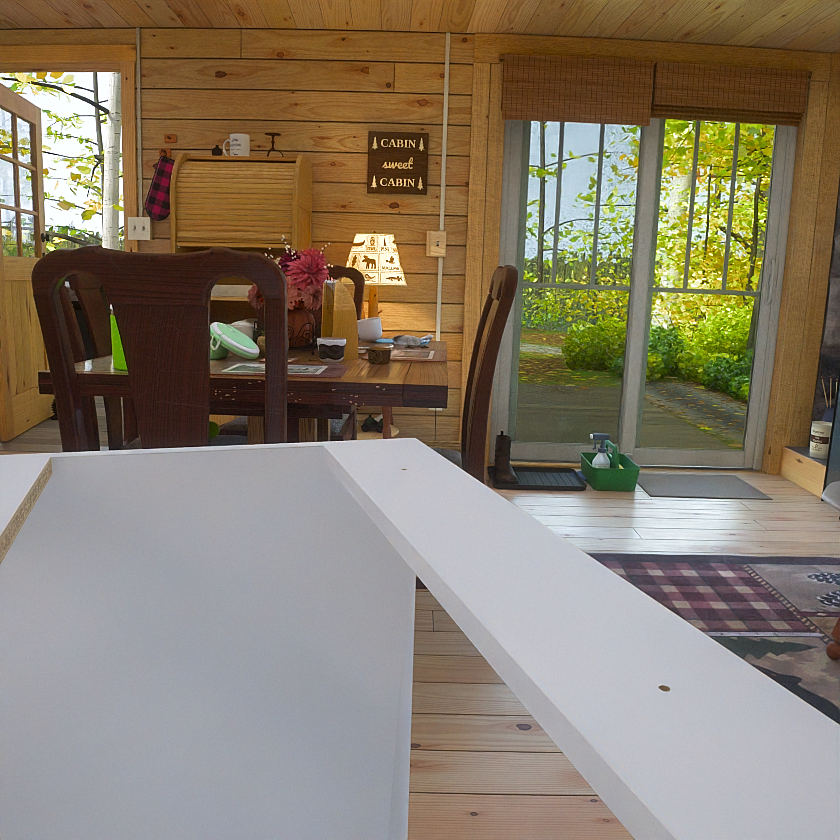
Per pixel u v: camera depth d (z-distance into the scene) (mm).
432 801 1374
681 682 302
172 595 693
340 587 747
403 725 802
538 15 3239
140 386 1269
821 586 2402
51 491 640
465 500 548
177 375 1262
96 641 677
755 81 3478
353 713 779
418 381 1604
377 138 3581
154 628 693
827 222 3659
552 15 3231
